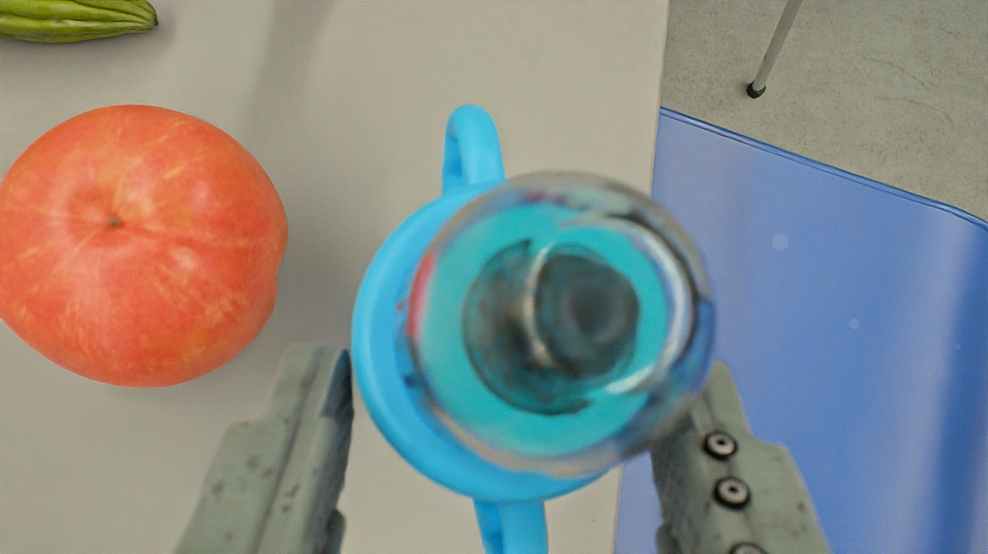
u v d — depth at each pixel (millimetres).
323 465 116
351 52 287
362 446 269
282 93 281
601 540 277
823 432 598
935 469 599
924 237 609
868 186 602
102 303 192
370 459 268
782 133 1126
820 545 105
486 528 187
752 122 1121
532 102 295
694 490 115
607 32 304
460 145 161
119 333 195
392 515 267
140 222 199
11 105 266
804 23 1157
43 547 249
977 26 1204
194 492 258
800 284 601
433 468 134
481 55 295
